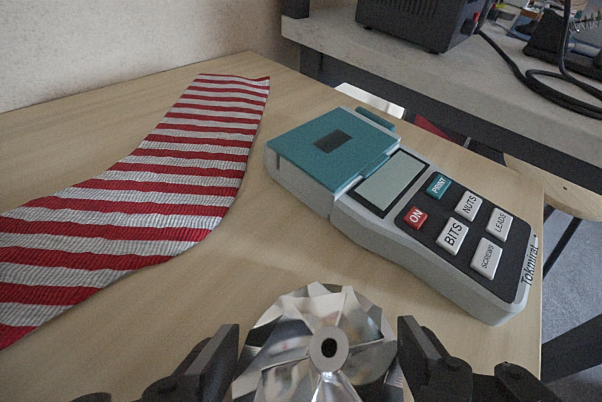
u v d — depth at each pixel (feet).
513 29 2.142
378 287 0.525
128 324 0.405
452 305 0.524
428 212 0.576
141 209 0.541
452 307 0.521
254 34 1.289
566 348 1.470
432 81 1.071
